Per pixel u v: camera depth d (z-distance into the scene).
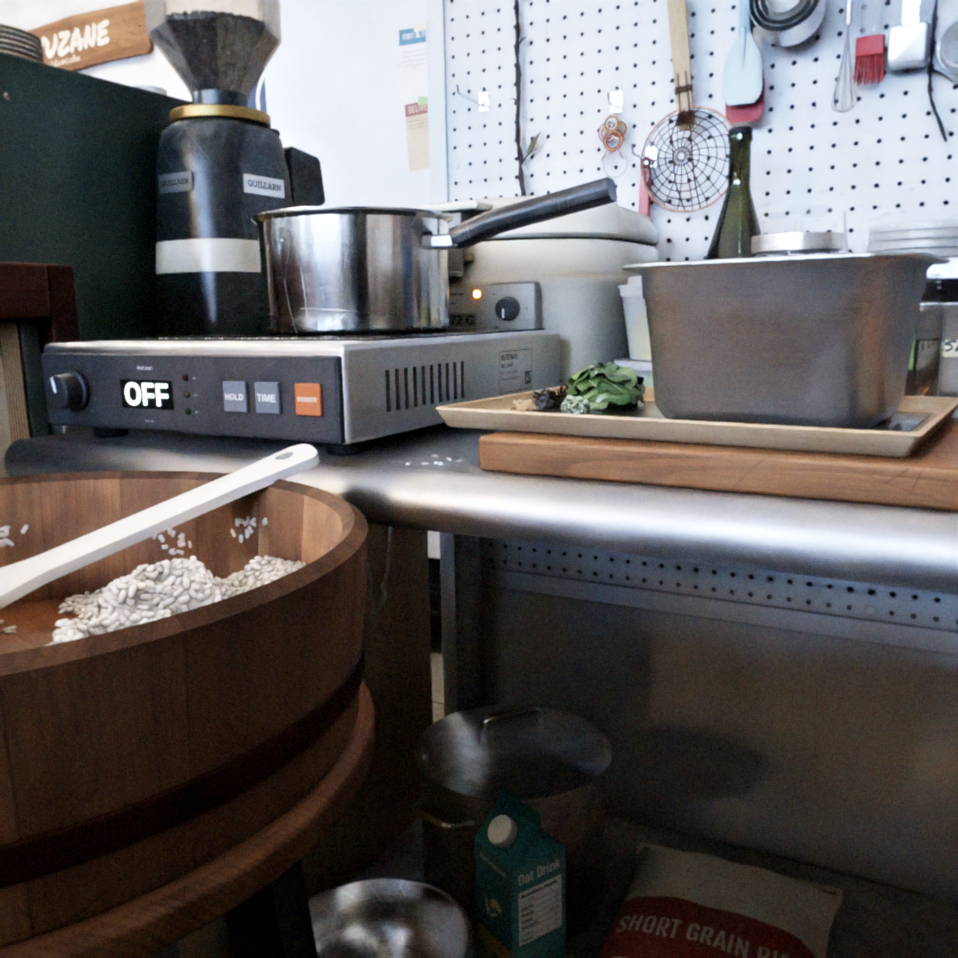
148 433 0.772
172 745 0.289
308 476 0.590
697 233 1.175
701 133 1.095
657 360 0.552
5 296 0.774
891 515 0.428
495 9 1.256
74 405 0.702
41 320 0.828
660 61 1.160
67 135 1.118
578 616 1.359
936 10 0.997
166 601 0.423
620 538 0.486
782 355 0.505
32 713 0.258
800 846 1.252
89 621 0.382
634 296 0.997
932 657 1.125
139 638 0.275
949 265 0.888
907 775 1.165
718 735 1.283
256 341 0.678
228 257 1.169
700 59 1.136
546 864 0.930
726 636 1.251
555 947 0.955
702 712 1.289
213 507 0.505
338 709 0.369
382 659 1.351
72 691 0.263
